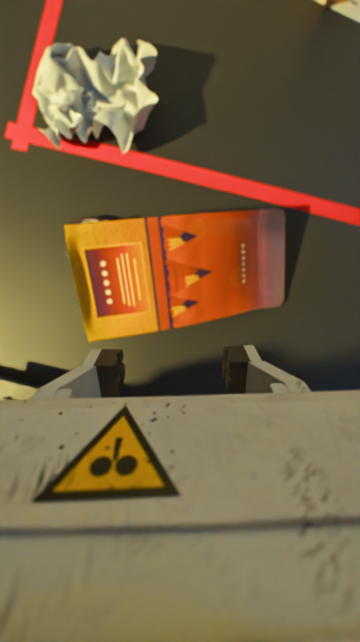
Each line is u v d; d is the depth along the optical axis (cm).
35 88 31.3
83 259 26.7
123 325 29.1
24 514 5.2
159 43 33.8
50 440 6.8
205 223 28.4
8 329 34.1
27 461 6.3
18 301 34.1
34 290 34.1
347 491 5.5
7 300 34.1
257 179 34.1
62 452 6.5
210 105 34.0
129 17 33.8
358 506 5.2
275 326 34.4
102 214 34.1
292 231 34.3
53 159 33.9
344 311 34.4
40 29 33.7
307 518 5.0
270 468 6.0
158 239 27.1
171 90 33.9
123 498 5.4
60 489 5.6
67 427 7.2
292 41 34.0
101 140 33.9
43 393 9.7
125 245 26.8
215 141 34.1
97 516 5.1
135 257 27.2
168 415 7.5
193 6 33.8
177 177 34.1
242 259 31.6
